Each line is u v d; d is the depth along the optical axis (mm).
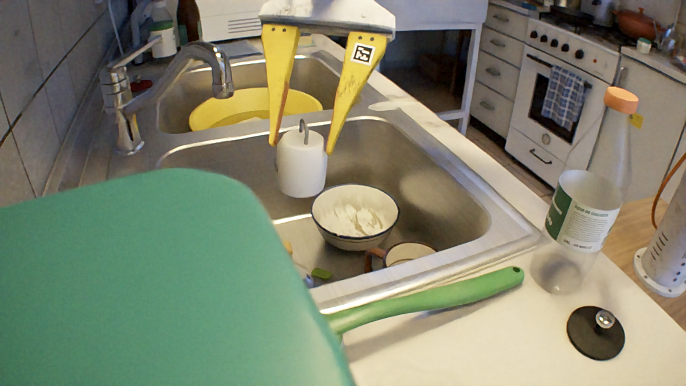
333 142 392
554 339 333
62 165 476
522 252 432
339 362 66
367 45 397
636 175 1545
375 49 396
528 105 2124
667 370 283
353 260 665
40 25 453
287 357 65
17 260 78
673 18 1581
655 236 578
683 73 1233
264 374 62
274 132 400
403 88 3323
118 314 70
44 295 71
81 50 681
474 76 2322
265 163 685
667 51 1437
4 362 55
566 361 311
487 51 2366
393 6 1893
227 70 434
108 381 57
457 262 419
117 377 58
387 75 3579
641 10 1636
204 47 425
